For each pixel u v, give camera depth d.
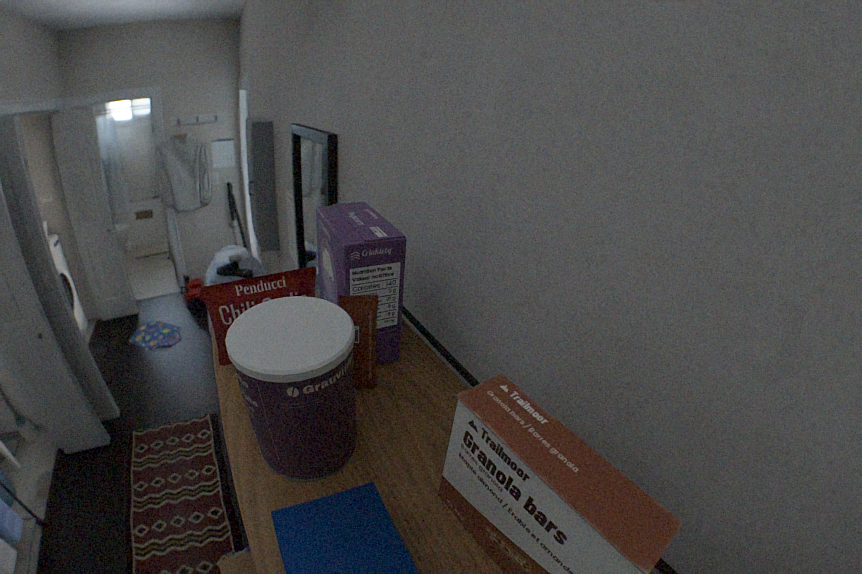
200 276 3.519
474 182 0.395
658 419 0.245
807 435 0.146
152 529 1.399
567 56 0.257
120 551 1.240
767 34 0.132
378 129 0.574
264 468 0.290
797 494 0.148
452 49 0.377
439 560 0.233
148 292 3.433
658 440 0.246
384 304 0.396
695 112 0.185
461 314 0.465
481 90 0.353
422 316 0.557
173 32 2.385
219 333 0.375
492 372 0.429
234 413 0.340
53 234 2.402
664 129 0.207
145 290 3.461
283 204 1.453
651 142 0.218
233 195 3.184
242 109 2.932
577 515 0.156
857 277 0.120
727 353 0.194
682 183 0.205
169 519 1.478
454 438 0.243
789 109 0.135
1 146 1.055
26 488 1.312
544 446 0.191
